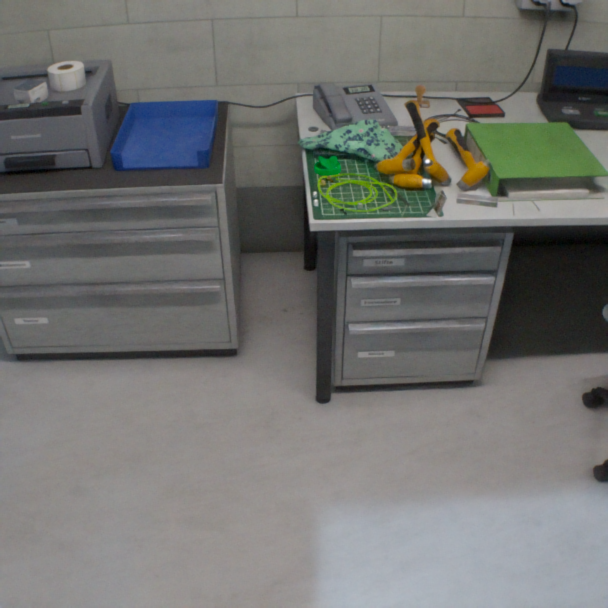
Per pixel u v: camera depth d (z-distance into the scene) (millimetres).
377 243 1964
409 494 2064
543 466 2128
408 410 2315
